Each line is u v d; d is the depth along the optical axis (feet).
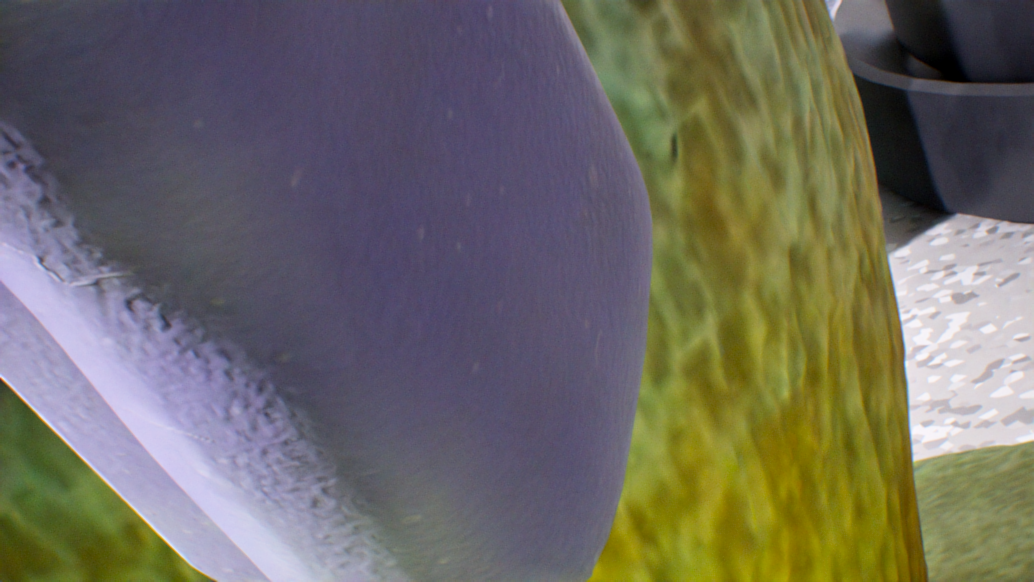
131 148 0.166
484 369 0.208
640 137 0.370
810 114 0.409
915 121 1.193
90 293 0.184
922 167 1.209
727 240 0.382
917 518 0.475
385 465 0.205
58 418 0.209
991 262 1.137
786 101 0.397
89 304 0.185
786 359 0.398
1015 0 1.141
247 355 0.191
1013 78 1.170
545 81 0.221
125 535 0.364
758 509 0.398
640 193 0.251
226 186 0.173
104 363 0.194
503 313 0.211
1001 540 0.549
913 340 1.084
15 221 0.174
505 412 0.213
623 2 0.368
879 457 0.436
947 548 0.559
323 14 0.179
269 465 0.205
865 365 0.430
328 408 0.198
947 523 0.573
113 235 0.175
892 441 0.443
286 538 0.218
